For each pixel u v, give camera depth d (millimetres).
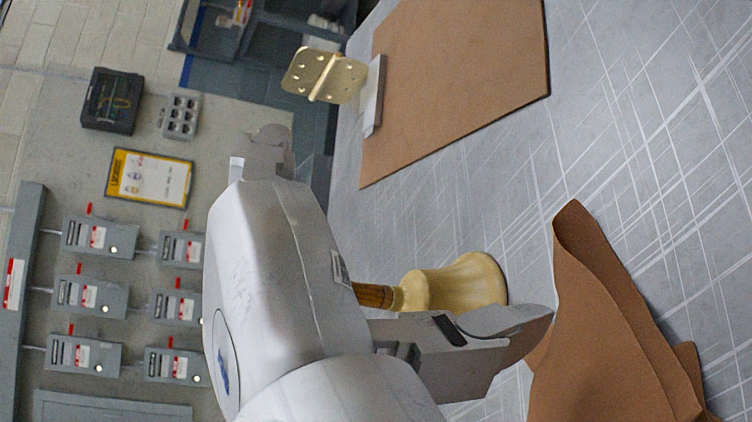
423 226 439
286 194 160
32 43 2739
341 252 620
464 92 404
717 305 183
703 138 201
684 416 175
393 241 489
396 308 321
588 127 274
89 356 2541
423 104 471
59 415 2386
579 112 282
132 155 2921
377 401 102
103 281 2650
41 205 2573
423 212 443
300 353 118
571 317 246
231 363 129
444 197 414
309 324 125
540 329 189
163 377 2710
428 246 425
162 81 3113
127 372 2723
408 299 320
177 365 2758
